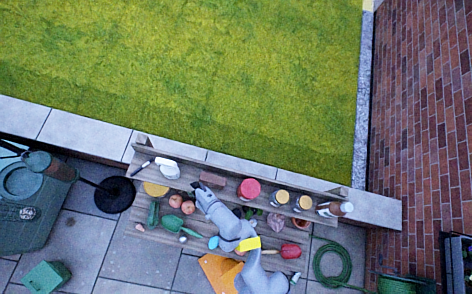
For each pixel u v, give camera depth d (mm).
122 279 2004
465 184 1701
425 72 2329
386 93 2828
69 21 2641
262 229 1530
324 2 3526
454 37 2110
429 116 2151
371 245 2430
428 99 2210
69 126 1817
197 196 989
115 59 2637
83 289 1933
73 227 2040
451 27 2169
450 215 1746
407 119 2399
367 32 3484
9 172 1198
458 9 2145
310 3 3460
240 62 2935
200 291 2089
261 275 910
